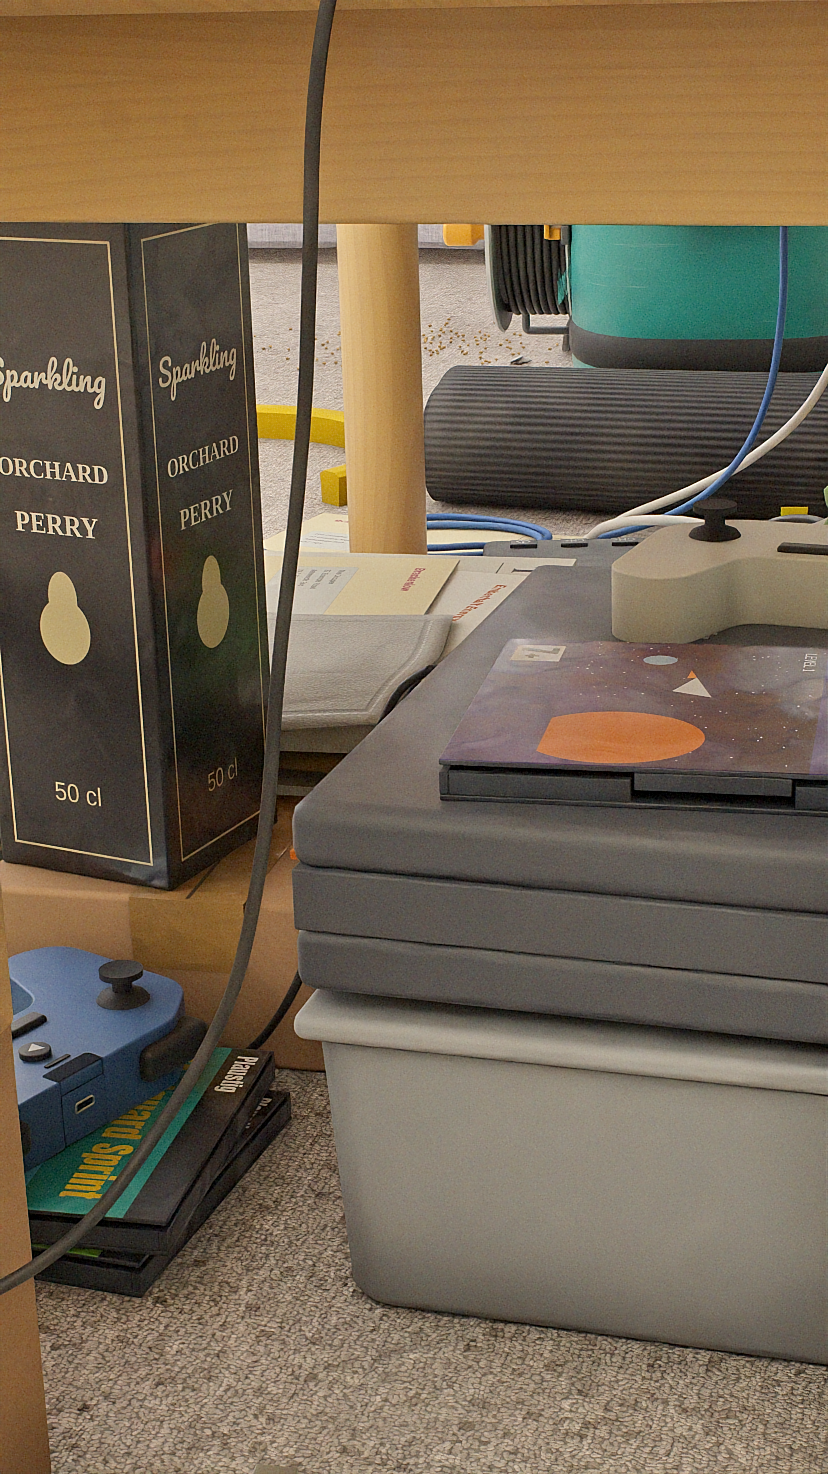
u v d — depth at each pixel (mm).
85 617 970
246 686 1024
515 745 777
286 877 1005
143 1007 932
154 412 938
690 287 1940
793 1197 765
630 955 753
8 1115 699
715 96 614
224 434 984
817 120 609
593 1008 763
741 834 736
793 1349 786
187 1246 872
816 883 727
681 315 1949
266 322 2735
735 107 614
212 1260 863
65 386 941
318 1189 907
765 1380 783
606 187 629
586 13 616
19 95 664
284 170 651
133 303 916
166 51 649
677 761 758
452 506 1898
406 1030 780
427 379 2390
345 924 780
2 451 965
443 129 636
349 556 1358
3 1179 699
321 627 1193
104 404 935
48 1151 877
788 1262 775
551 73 623
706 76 613
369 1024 784
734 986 746
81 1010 932
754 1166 765
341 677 1111
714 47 610
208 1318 828
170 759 979
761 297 1934
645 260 1943
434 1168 800
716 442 1783
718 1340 794
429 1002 796
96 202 668
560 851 749
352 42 635
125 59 653
